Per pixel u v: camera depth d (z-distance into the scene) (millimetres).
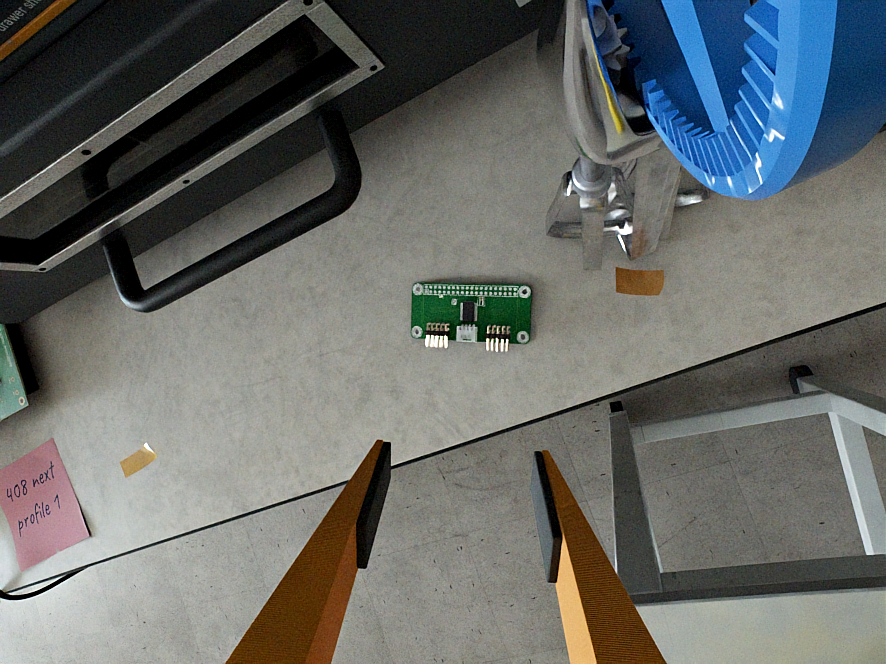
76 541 368
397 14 180
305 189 302
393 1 174
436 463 1241
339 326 298
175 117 247
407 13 182
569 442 1145
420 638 1272
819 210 225
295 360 308
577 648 81
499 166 267
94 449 360
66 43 164
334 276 298
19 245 255
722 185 67
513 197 265
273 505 318
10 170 185
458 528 1231
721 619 360
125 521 354
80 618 1624
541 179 261
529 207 263
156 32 153
